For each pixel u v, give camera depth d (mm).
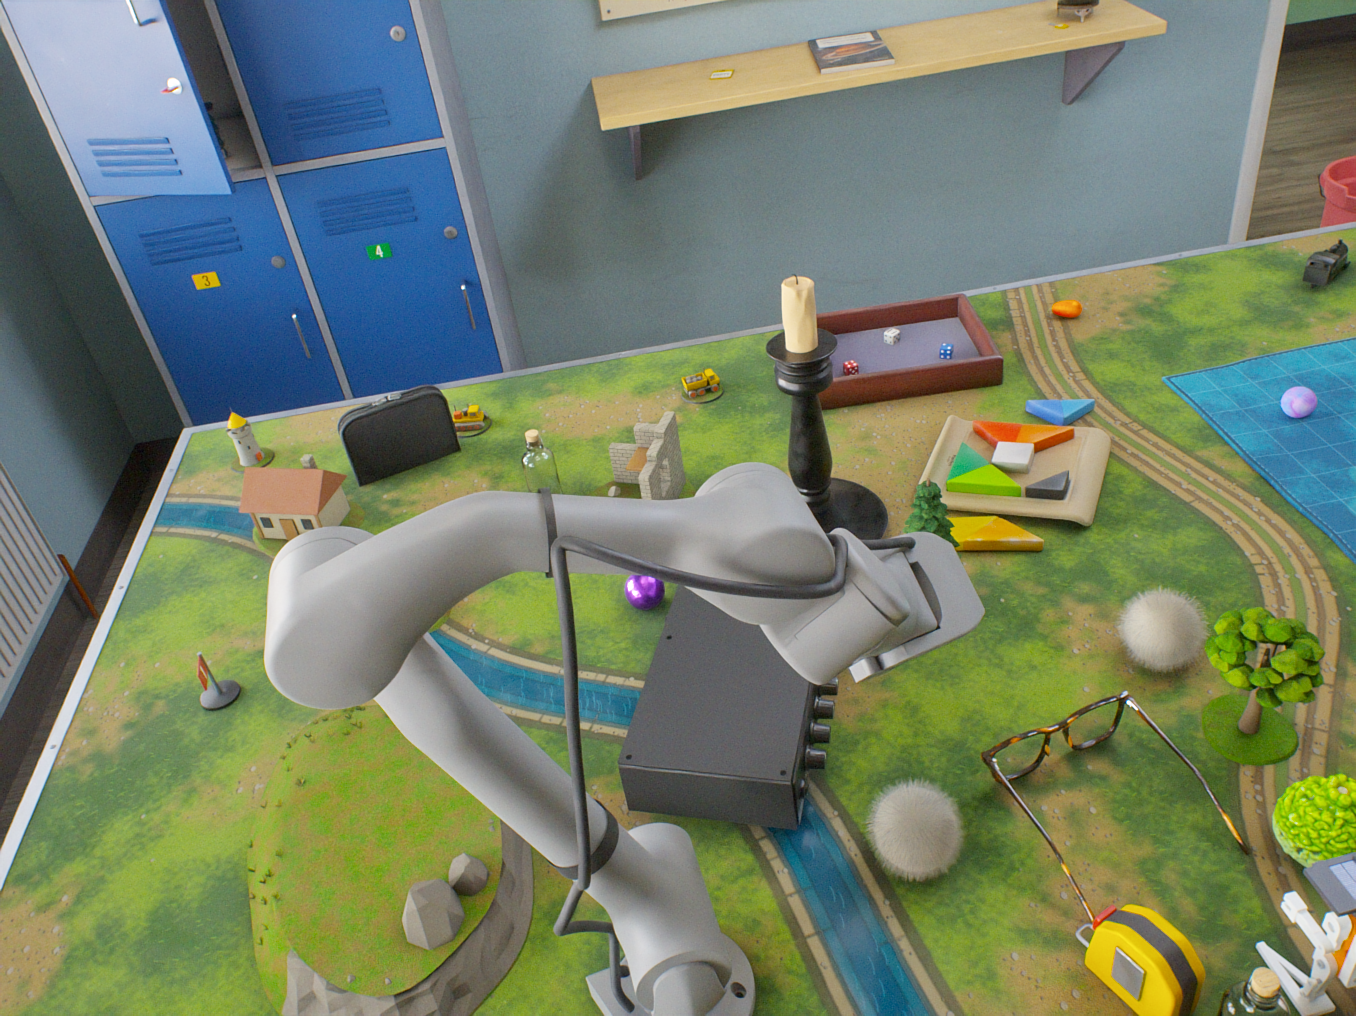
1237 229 3299
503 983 864
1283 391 1357
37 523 2547
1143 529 1192
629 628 1168
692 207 3055
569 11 2730
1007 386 1447
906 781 968
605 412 1521
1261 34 2988
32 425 2706
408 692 599
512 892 905
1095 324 1544
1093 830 907
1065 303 1556
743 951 860
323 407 1627
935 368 1431
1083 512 1199
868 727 1022
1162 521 1199
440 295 2621
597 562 567
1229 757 946
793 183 3053
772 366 1563
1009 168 3111
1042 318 1575
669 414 1295
